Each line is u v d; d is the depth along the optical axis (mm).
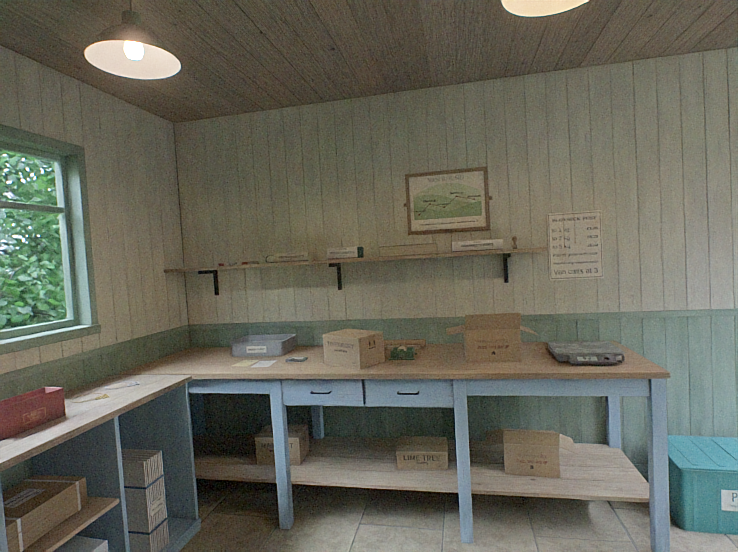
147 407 2398
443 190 2734
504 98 2644
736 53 2380
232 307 3087
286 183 2958
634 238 2533
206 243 3105
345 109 2848
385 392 2202
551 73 2581
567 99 2572
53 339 2092
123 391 2100
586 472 2278
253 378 2311
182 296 3116
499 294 2706
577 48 2295
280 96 2726
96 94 2441
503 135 2654
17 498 1675
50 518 1656
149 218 2822
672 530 2140
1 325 2974
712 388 2489
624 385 1973
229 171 3040
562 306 2633
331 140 2878
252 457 2693
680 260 2489
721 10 1981
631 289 2550
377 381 2207
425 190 2757
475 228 2699
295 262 2716
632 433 2587
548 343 2390
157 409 2385
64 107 2234
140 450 2185
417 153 2767
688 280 2485
